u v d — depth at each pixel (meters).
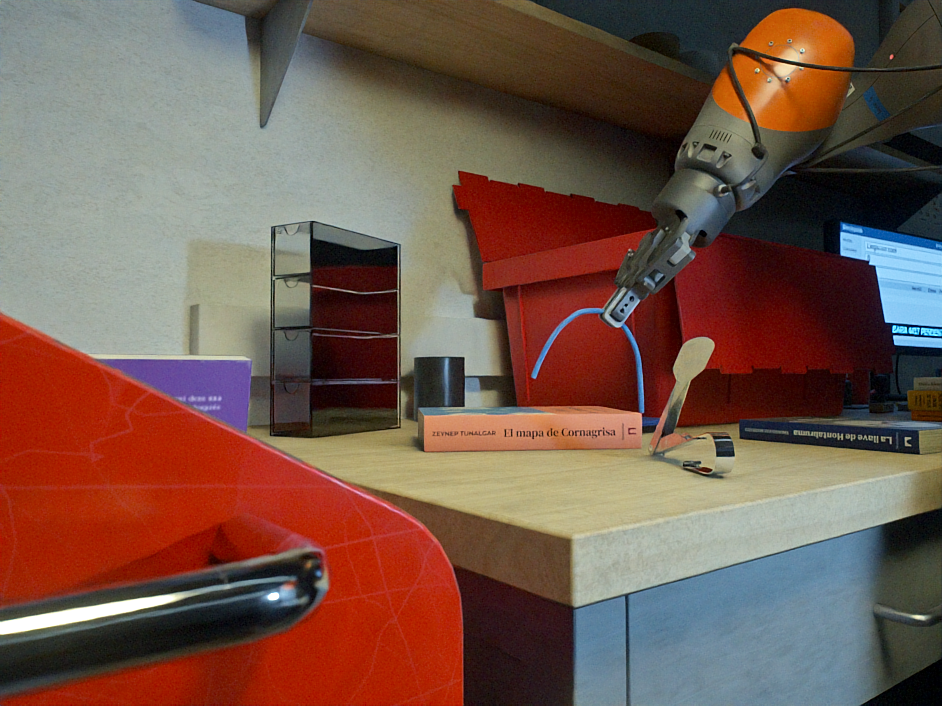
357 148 1.168
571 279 1.067
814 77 0.705
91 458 0.186
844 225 1.787
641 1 1.601
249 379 0.375
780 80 0.710
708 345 0.539
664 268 0.709
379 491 0.467
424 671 0.244
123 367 0.338
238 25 1.056
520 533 0.355
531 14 1.063
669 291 0.942
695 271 0.922
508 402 1.341
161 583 0.141
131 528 0.191
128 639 0.132
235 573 0.149
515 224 1.302
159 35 0.990
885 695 1.731
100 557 0.186
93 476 0.186
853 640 0.519
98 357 0.335
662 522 0.364
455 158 1.284
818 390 1.180
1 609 0.126
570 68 1.246
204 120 1.023
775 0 1.931
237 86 1.053
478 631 0.426
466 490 0.451
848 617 0.516
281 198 1.088
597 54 1.192
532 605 0.377
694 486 0.464
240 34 1.058
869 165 1.834
